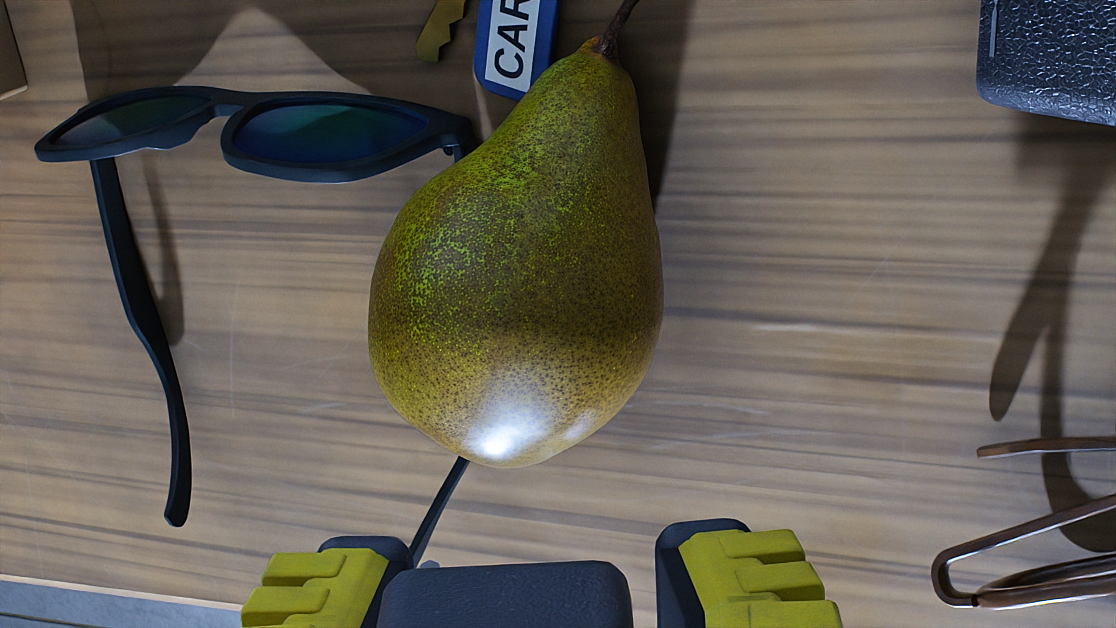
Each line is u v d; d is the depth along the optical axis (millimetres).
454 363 438
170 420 601
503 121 465
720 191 474
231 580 635
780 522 505
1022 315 444
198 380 605
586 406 448
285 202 554
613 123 453
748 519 510
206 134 561
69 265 616
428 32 500
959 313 452
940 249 448
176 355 606
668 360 503
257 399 594
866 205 454
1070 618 469
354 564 254
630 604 167
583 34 478
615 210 447
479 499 560
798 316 477
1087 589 416
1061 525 427
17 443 669
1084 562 455
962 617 486
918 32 430
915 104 437
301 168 483
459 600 164
